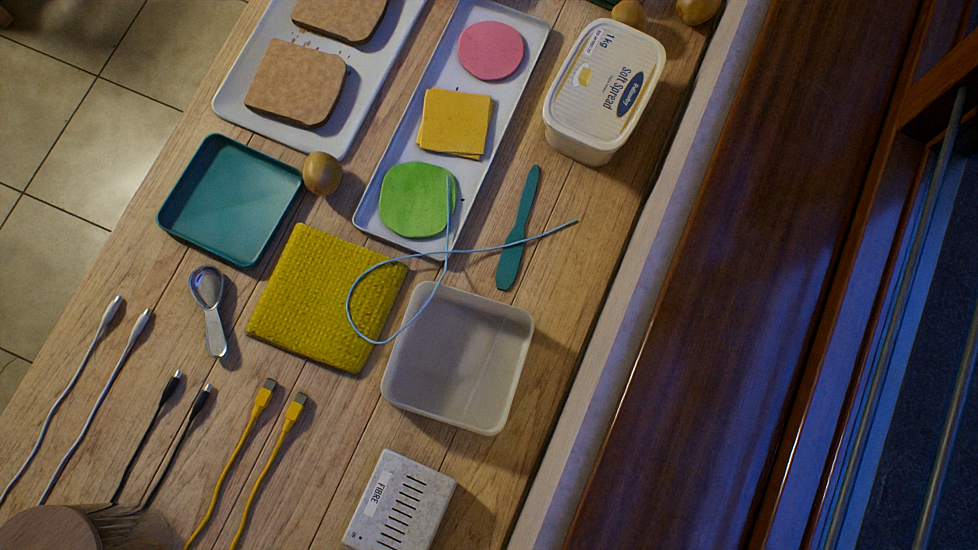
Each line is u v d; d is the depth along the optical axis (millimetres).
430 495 845
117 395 903
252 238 955
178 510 870
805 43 715
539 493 750
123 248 952
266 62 1000
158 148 1830
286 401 907
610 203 977
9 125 1841
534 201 976
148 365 913
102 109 1855
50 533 687
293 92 989
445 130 991
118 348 918
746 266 656
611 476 608
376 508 841
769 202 672
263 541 862
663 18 1050
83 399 902
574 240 963
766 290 651
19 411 897
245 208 965
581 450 630
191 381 909
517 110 1010
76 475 878
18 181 1803
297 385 909
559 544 611
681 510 602
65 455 881
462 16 1045
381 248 956
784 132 690
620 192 981
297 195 965
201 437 892
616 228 968
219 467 883
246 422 897
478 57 1021
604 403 641
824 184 677
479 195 977
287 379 911
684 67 1031
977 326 429
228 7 1936
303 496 876
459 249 958
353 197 974
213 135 980
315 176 932
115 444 888
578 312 938
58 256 1755
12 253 1755
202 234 955
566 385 915
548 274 950
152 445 889
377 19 1020
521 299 941
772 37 716
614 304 806
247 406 902
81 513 699
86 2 1934
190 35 1913
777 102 698
